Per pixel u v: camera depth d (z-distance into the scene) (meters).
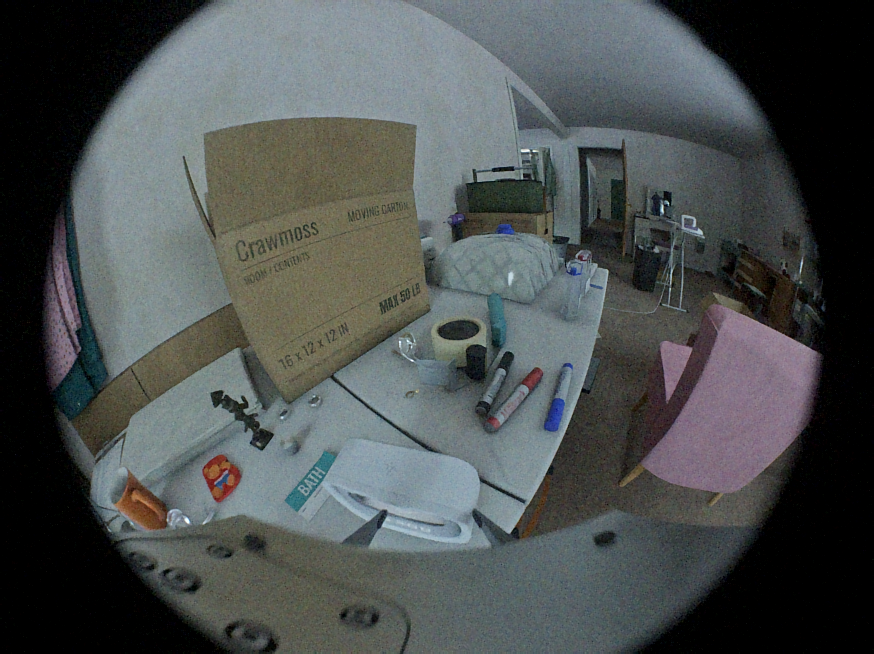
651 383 0.738
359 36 0.519
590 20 0.407
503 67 1.354
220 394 0.233
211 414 0.303
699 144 1.509
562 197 4.010
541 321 0.518
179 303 0.449
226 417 0.300
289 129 0.233
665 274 2.282
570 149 3.393
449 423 0.317
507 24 0.723
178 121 0.242
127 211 0.223
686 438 0.362
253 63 0.317
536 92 1.923
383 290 0.494
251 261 0.280
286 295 0.338
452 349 0.396
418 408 0.348
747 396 0.187
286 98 0.489
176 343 0.435
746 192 1.057
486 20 0.706
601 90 1.433
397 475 0.143
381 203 0.436
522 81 1.663
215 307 0.551
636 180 2.844
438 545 0.171
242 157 0.204
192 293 0.480
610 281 2.495
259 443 0.283
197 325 0.488
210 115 0.322
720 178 1.494
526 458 0.249
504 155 1.636
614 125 2.438
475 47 1.032
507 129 1.598
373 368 0.446
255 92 0.395
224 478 0.213
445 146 1.135
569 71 1.243
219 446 0.272
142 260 0.316
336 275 0.403
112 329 0.246
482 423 0.309
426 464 0.150
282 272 0.324
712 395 0.283
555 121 2.669
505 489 0.222
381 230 0.454
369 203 0.415
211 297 0.535
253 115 0.437
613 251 3.744
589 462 0.810
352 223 0.401
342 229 0.389
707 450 0.294
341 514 0.204
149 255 0.333
